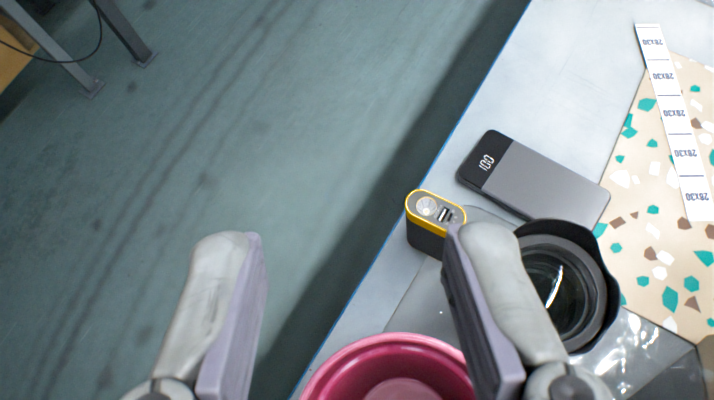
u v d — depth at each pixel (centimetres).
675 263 41.8
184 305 7.7
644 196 44.7
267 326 124.6
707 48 50.5
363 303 44.5
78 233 143.0
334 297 125.4
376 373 37.9
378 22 160.1
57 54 145.8
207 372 6.6
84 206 146.6
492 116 50.5
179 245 137.0
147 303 131.3
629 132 47.5
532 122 49.6
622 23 53.2
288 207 137.3
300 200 137.7
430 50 152.7
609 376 39.2
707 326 39.3
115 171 150.2
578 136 48.3
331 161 141.4
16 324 133.8
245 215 138.0
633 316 40.8
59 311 133.7
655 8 53.5
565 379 6.1
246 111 152.5
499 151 47.1
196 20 171.8
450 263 8.9
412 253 45.8
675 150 46.0
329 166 140.8
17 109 167.2
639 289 41.4
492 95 51.5
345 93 150.2
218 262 8.3
